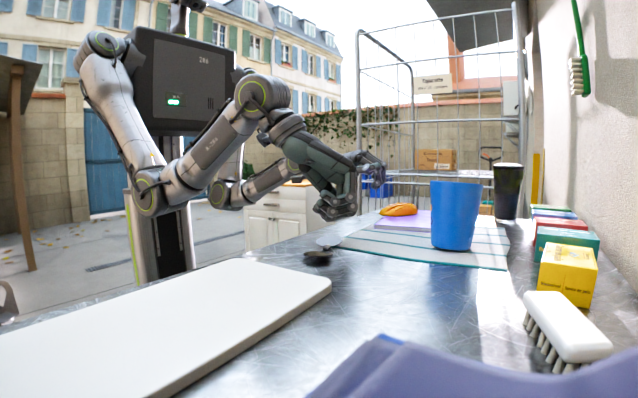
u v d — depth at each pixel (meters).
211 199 1.021
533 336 0.223
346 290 0.351
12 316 1.135
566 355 0.160
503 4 2.208
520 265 0.397
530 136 3.496
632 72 0.290
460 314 0.279
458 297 0.316
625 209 0.335
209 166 0.534
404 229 0.636
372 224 0.705
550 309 0.209
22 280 2.204
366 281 0.376
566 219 0.488
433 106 7.583
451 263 0.424
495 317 0.265
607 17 0.351
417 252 0.484
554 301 0.221
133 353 0.196
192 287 0.327
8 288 1.150
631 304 0.242
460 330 0.250
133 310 0.263
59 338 0.199
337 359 0.221
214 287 0.329
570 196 0.772
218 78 0.911
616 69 0.351
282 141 0.470
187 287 0.326
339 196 0.463
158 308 0.272
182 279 0.349
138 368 0.180
